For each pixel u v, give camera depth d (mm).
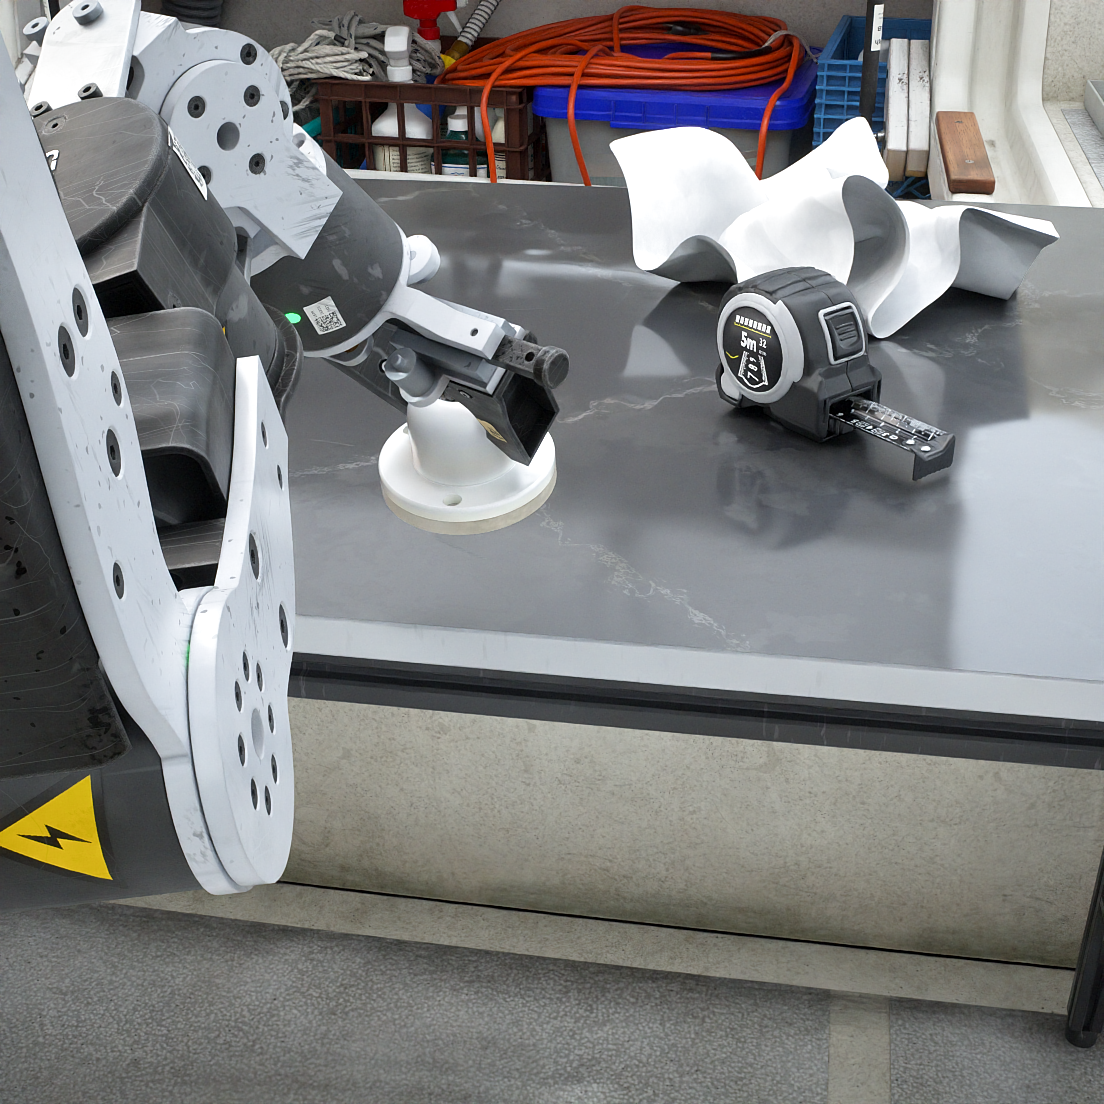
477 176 2067
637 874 1567
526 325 891
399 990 1519
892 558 643
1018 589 619
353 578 634
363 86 2031
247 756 282
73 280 235
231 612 285
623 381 815
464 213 1092
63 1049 1452
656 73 1944
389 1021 1482
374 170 2123
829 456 731
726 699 607
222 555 302
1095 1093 1389
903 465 722
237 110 411
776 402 746
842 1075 1417
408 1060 1439
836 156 994
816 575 631
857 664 575
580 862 1572
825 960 1550
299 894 1648
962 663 572
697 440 749
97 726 243
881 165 977
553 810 1544
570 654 596
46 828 267
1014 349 850
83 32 399
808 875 1528
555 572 636
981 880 1493
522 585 627
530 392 562
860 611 606
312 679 638
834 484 705
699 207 962
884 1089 1402
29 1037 1465
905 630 593
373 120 2264
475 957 1558
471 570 639
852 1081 1411
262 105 417
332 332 485
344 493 703
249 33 2454
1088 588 619
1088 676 563
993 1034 1455
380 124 2077
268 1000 1508
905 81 1714
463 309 494
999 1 1692
